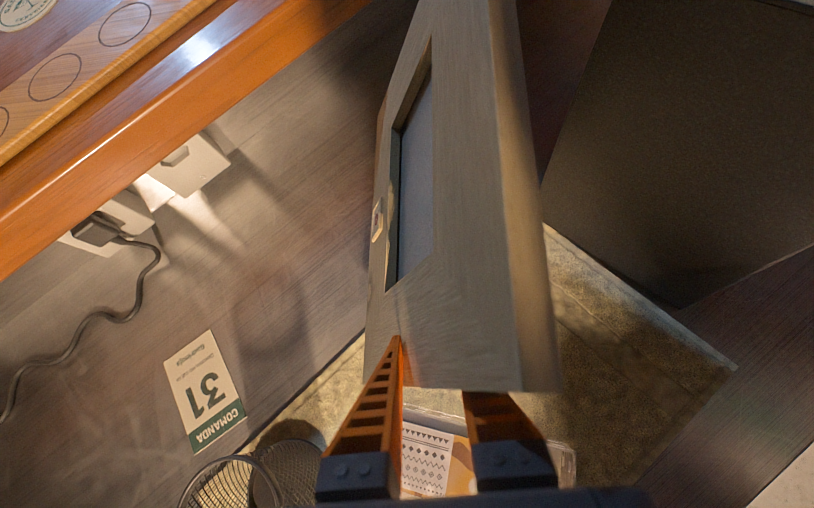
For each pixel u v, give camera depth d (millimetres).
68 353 440
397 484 131
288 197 458
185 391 394
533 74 446
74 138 317
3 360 462
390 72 497
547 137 412
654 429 294
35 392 435
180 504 255
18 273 444
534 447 118
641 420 298
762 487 272
